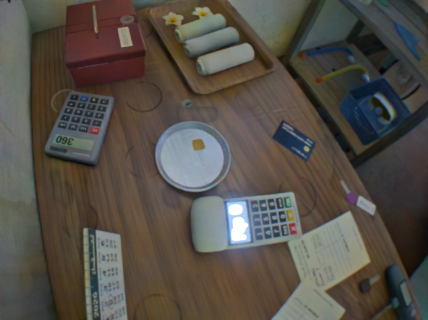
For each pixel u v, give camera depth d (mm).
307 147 443
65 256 337
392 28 670
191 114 495
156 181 415
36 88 537
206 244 306
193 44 557
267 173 417
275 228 329
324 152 435
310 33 1166
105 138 465
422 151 1152
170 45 608
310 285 293
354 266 299
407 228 887
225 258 335
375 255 303
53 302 299
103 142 460
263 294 296
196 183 408
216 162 430
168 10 682
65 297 298
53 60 588
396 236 877
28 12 656
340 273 296
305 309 270
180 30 590
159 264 333
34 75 560
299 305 276
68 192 401
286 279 306
